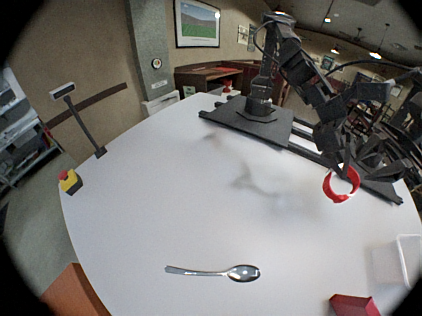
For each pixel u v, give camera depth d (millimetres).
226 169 399
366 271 136
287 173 390
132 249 211
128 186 333
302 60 151
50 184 1079
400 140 107
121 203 291
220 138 508
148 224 262
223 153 449
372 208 260
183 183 357
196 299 154
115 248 203
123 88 889
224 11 1281
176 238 247
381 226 207
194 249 232
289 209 301
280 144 440
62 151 1596
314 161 423
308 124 602
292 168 405
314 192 334
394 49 1156
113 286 139
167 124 580
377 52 1123
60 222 771
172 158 425
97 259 171
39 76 282
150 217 276
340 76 3645
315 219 272
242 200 325
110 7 408
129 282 156
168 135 517
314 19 2167
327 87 149
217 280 186
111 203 285
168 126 567
